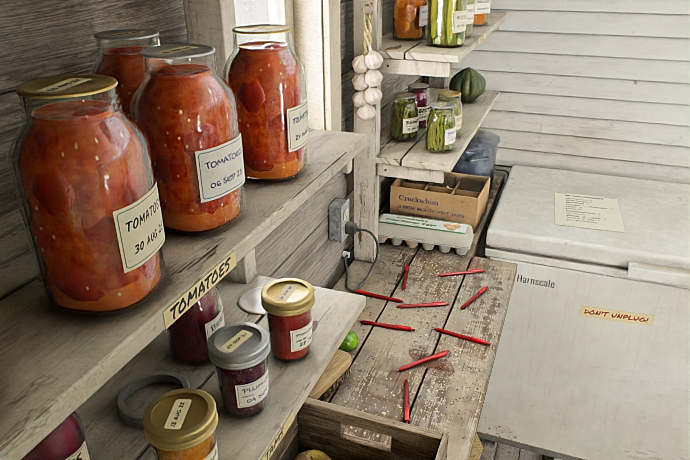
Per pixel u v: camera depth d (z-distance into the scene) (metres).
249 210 0.643
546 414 2.047
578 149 2.324
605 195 2.067
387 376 1.324
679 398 1.846
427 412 1.224
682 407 1.855
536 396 2.032
